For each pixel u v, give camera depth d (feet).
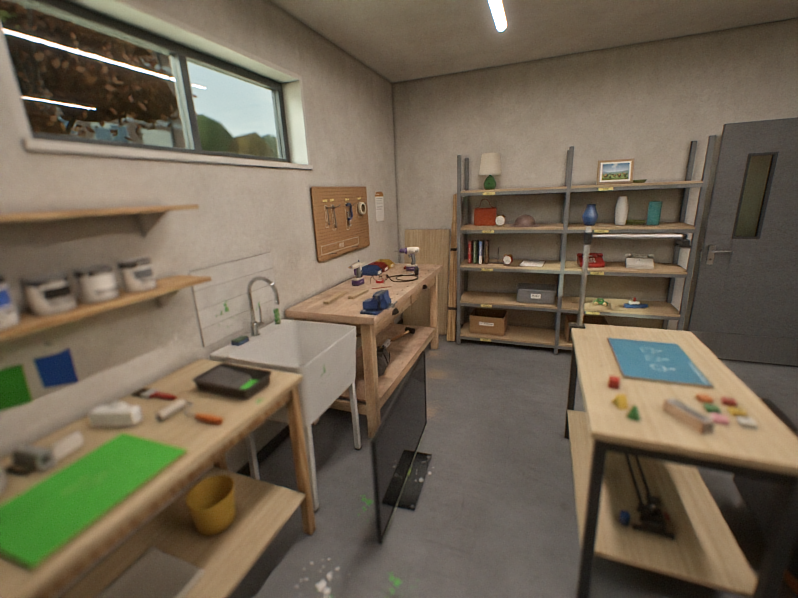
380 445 5.446
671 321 11.873
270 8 7.284
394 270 11.798
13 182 3.906
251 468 6.813
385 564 5.508
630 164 10.427
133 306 5.141
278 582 5.319
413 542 5.835
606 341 6.590
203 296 6.177
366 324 7.485
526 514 6.244
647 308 11.174
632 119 10.876
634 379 5.271
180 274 5.787
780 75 9.532
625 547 4.848
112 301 4.313
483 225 12.616
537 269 11.586
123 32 5.273
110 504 3.180
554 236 12.465
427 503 6.552
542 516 6.193
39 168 4.100
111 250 4.836
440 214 13.670
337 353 6.649
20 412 4.068
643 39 10.088
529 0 7.702
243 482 6.075
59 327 4.356
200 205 6.053
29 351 4.110
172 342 5.722
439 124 12.858
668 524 5.145
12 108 3.866
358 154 11.041
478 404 9.494
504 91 11.879
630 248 11.754
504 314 13.470
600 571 5.273
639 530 5.055
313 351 7.834
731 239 10.380
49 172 4.185
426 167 13.406
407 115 13.169
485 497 6.625
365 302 7.699
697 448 3.871
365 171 11.534
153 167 5.292
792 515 3.759
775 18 9.118
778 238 10.009
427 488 6.883
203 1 5.890
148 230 5.147
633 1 7.942
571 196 11.971
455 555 5.597
